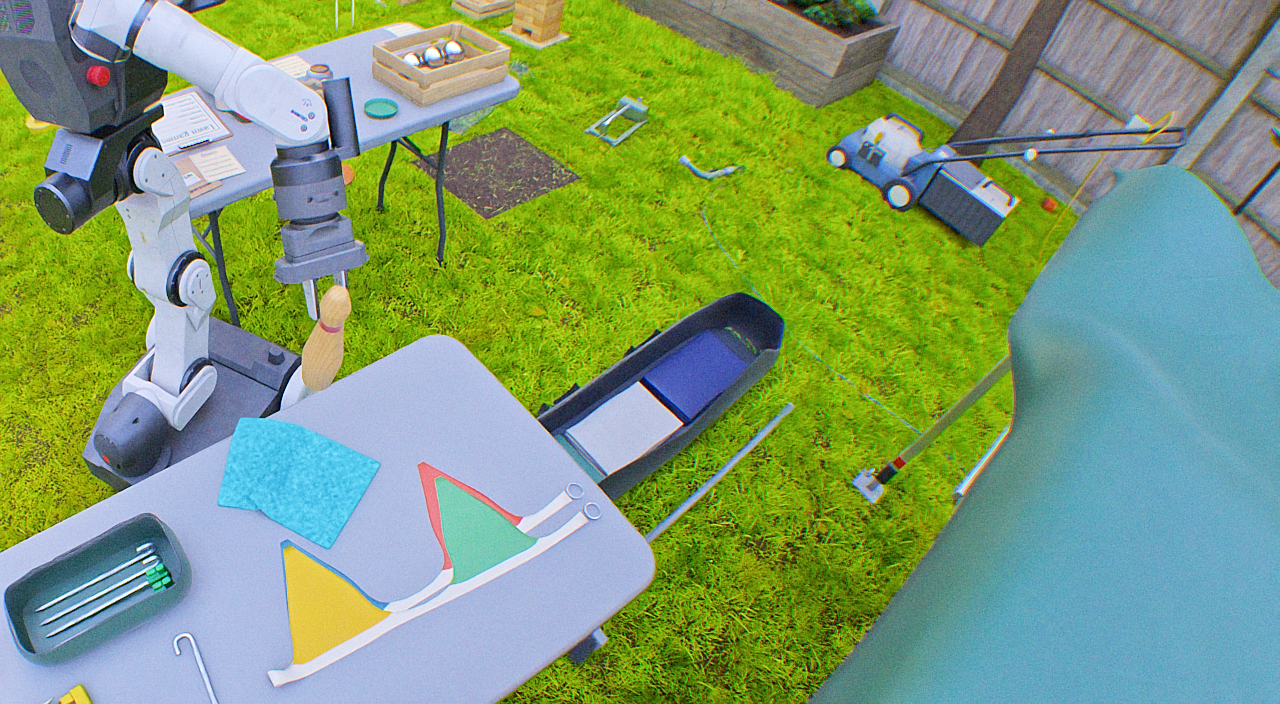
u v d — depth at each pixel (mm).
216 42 682
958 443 1640
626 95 2951
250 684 909
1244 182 1345
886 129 2280
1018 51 1938
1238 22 1125
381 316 2268
